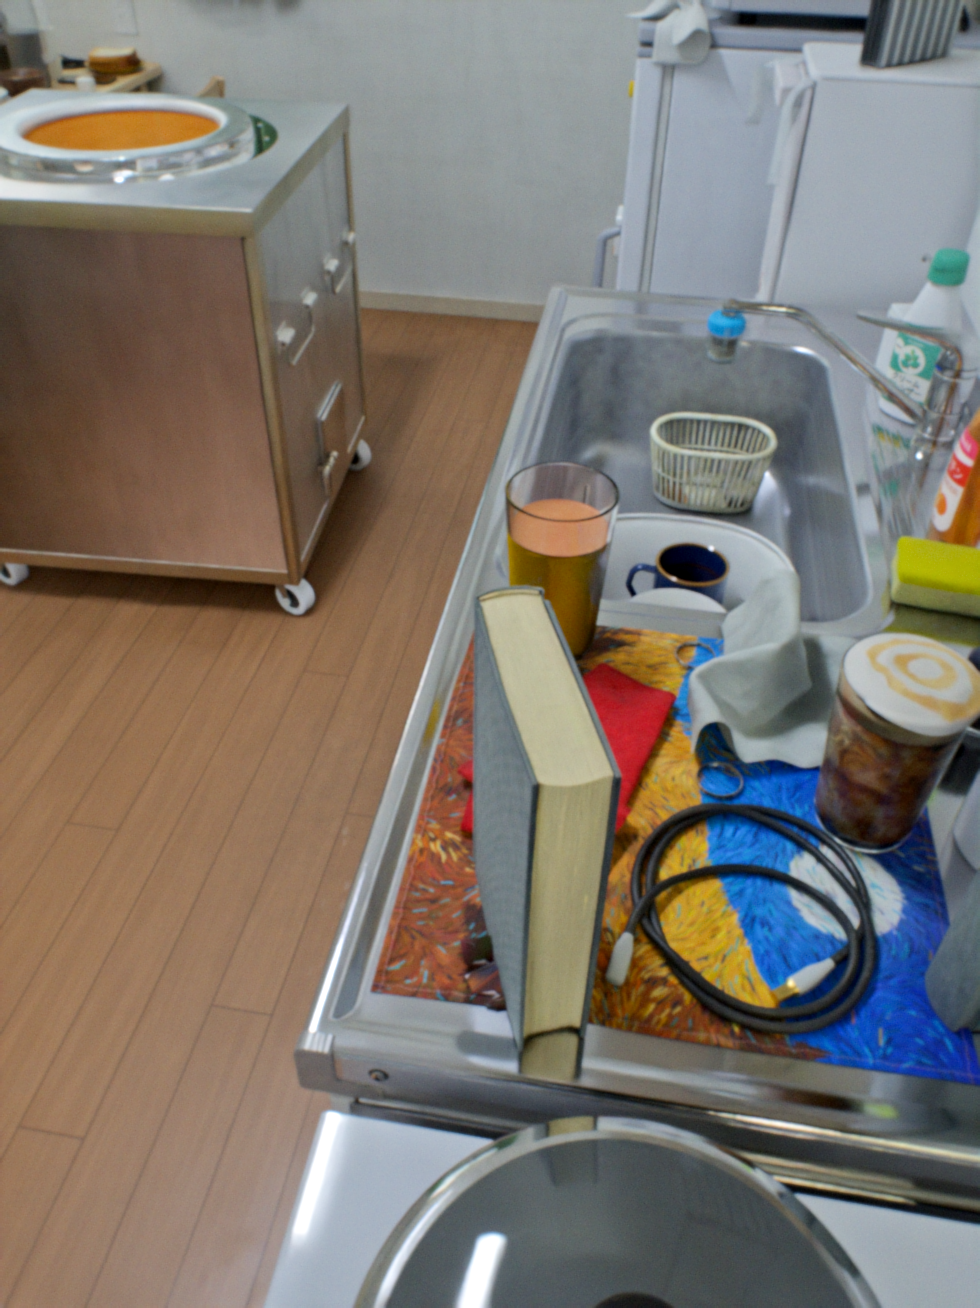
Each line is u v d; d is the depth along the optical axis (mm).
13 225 1705
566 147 3070
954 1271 514
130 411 1903
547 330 1381
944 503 965
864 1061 600
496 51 2942
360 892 680
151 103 2068
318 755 1888
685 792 758
